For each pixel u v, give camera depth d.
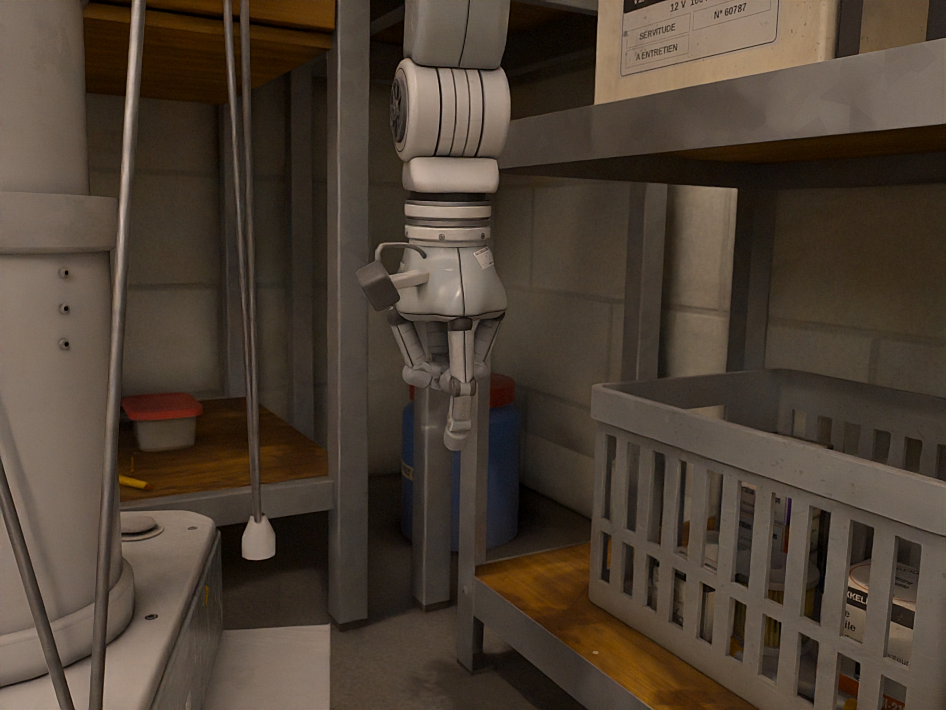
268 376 1.603
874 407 0.899
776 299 1.113
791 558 0.656
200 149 1.485
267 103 1.532
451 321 0.556
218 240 1.522
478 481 0.974
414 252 0.562
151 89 1.292
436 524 1.108
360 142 0.985
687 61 0.741
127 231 0.390
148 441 1.202
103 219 0.510
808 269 1.066
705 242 1.220
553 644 0.815
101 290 0.525
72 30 0.499
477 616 0.948
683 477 0.944
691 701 0.706
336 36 0.959
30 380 0.478
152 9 0.926
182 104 1.460
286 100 1.525
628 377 1.264
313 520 1.468
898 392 0.874
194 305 1.517
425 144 0.537
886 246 0.970
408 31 0.538
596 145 0.717
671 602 0.784
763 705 0.688
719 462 0.718
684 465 0.942
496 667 0.982
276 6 0.916
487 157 0.561
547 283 1.580
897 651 0.668
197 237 1.503
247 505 0.994
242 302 0.663
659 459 0.922
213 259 1.522
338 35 0.956
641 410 0.794
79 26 0.510
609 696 0.741
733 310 1.141
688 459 0.751
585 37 1.318
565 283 1.529
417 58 0.526
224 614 1.105
